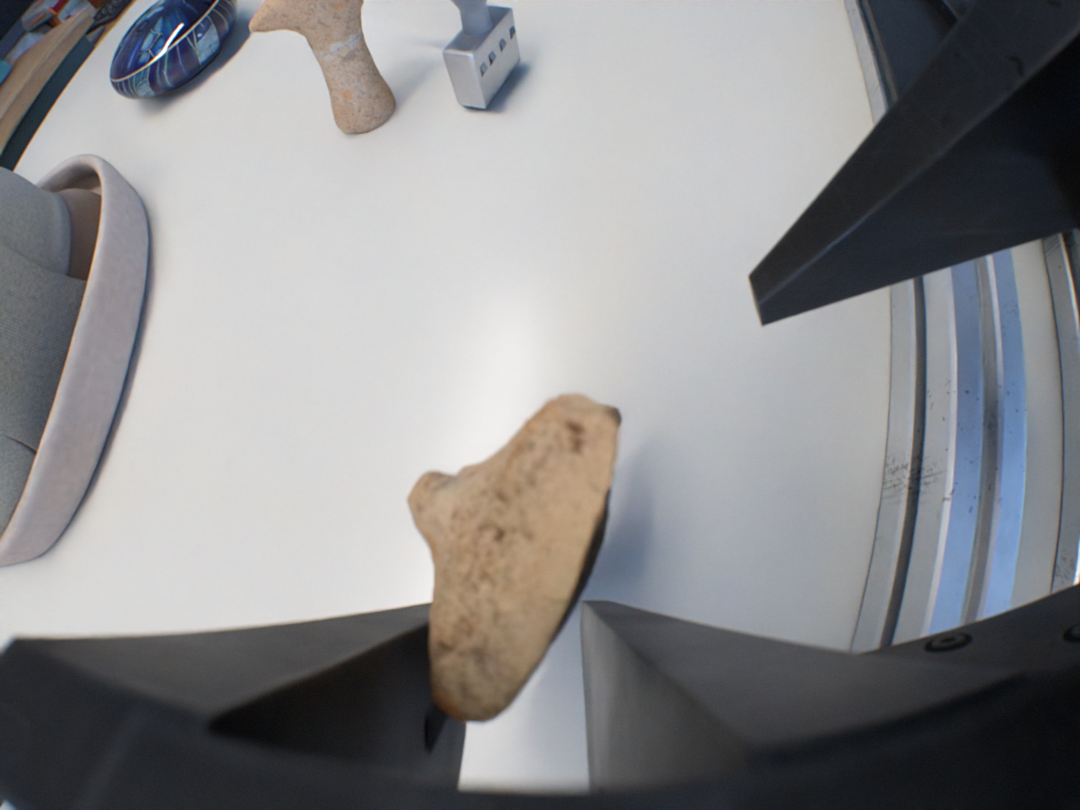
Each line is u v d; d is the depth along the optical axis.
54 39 0.323
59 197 0.179
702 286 0.174
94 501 0.185
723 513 0.157
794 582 0.149
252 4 0.264
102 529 0.181
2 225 0.125
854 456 0.155
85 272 0.181
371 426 0.176
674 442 0.164
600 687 0.065
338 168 0.205
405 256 0.190
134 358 0.198
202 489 0.179
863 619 0.138
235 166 0.217
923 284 0.148
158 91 0.227
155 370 0.195
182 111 0.240
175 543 0.175
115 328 0.181
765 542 0.153
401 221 0.194
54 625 0.174
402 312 0.184
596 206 0.186
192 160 0.224
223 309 0.196
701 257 0.177
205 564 0.172
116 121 0.256
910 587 0.118
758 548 0.153
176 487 0.181
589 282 0.179
